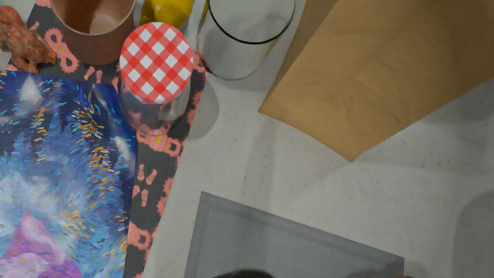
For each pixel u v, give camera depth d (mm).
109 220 481
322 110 470
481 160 492
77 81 521
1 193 490
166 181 491
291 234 475
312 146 499
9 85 521
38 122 510
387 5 314
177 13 497
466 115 505
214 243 474
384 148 497
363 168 492
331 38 358
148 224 479
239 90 517
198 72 522
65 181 492
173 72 415
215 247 473
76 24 525
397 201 483
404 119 390
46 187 491
